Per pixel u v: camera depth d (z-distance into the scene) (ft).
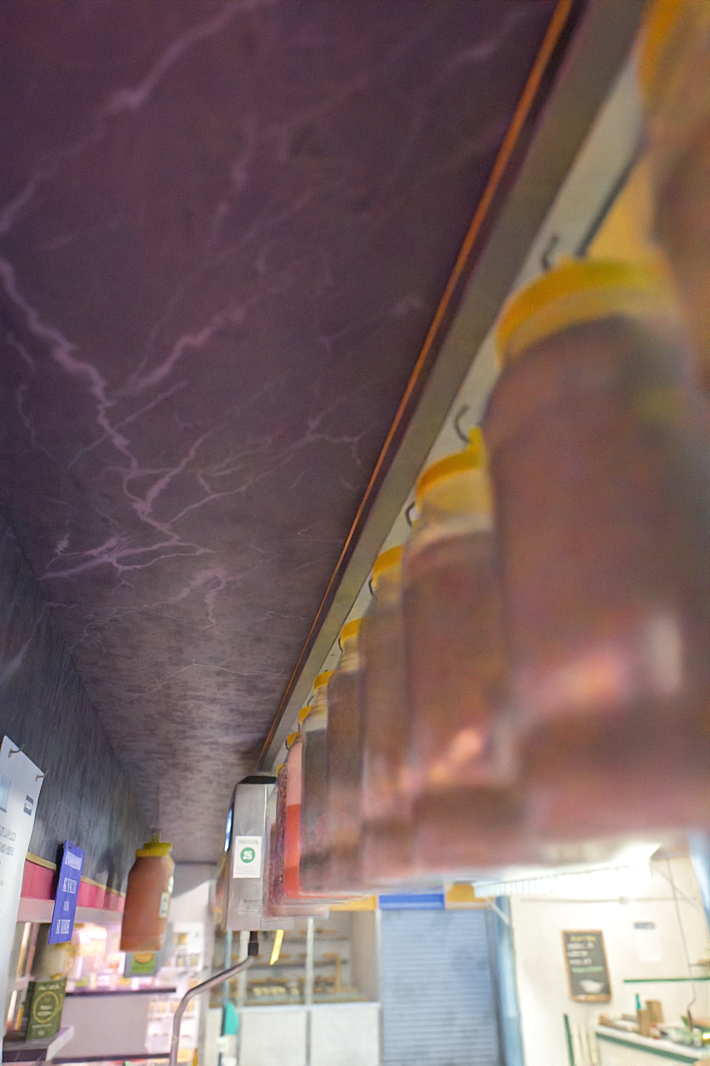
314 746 3.621
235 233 1.855
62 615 4.123
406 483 2.684
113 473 2.833
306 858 3.431
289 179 1.723
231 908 6.643
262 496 3.001
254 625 4.305
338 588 3.532
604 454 1.154
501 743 1.554
